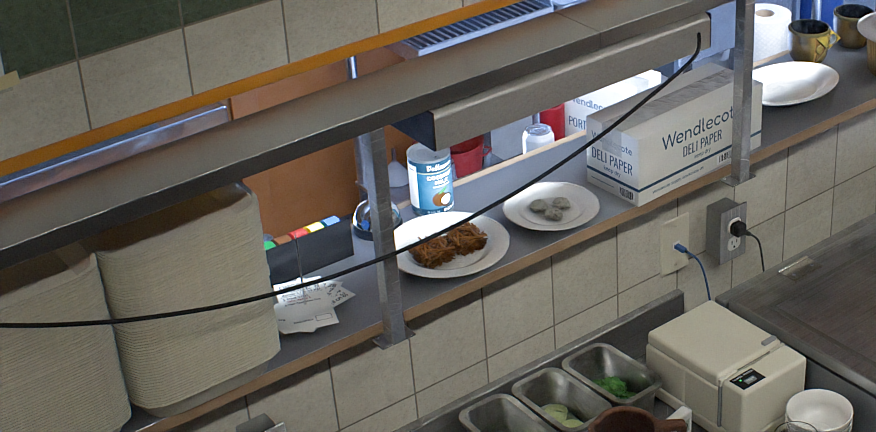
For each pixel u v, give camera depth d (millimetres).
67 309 1747
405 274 2288
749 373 2467
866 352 2533
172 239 1900
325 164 4802
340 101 1962
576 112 3129
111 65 1784
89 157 3347
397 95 1980
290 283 2226
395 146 4987
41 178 3274
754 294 2693
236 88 1926
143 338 1854
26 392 1743
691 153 2542
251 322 1965
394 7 2069
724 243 2738
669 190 2532
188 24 1842
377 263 2061
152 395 1901
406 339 2323
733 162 2550
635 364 2546
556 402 2550
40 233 1644
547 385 2535
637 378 2549
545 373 2522
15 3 1660
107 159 3384
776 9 3395
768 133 2734
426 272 2259
